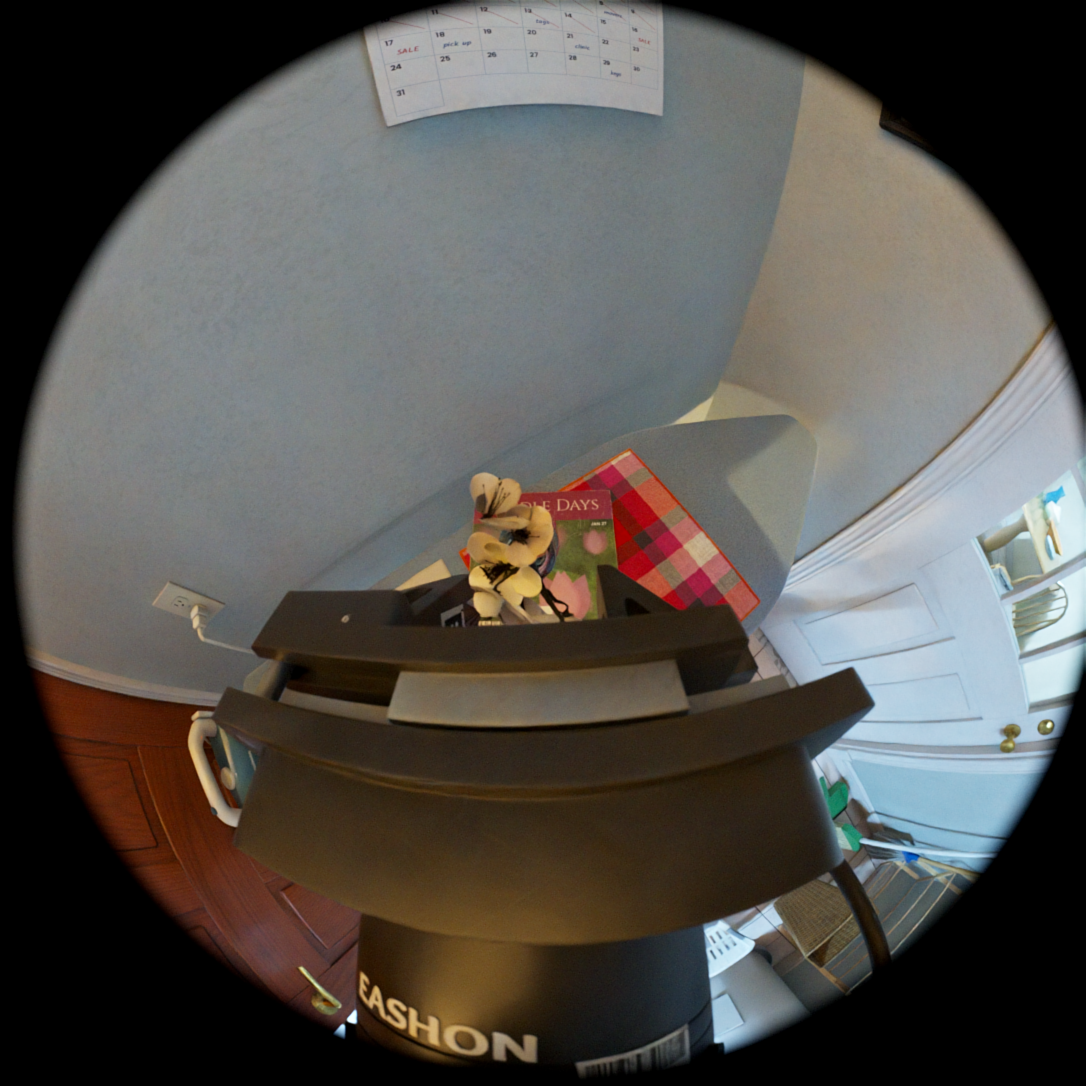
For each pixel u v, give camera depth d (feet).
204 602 0.973
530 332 1.148
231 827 0.869
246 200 0.233
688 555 1.470
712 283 1.362
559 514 1.565
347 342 0.765
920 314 0.679
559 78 0.272
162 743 0.781
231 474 0.774
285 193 0.292
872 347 1.079
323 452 1.008
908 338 0.831
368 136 0.282
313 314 0.623
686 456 1.694
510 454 1.714
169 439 0.505
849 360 1.273
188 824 0.558
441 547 1.561
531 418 1.579
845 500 1.833
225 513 0.844
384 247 0.593
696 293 1.384
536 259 0.879
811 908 1.448
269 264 0.420
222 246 0.283
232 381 0.579
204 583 0.934
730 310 1.642
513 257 0.834
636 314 1.339
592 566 1.454
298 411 0.822
